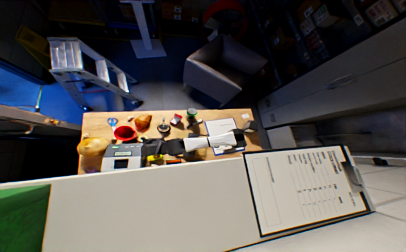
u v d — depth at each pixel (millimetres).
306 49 1287
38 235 190
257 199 269
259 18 1899
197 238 234
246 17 1642
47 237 198
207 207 251
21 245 169
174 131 802
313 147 334
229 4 1511
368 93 882
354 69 936
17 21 1303
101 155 692
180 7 1877
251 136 892
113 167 573
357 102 938
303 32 1340
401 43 740
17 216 168
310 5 1287
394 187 444
